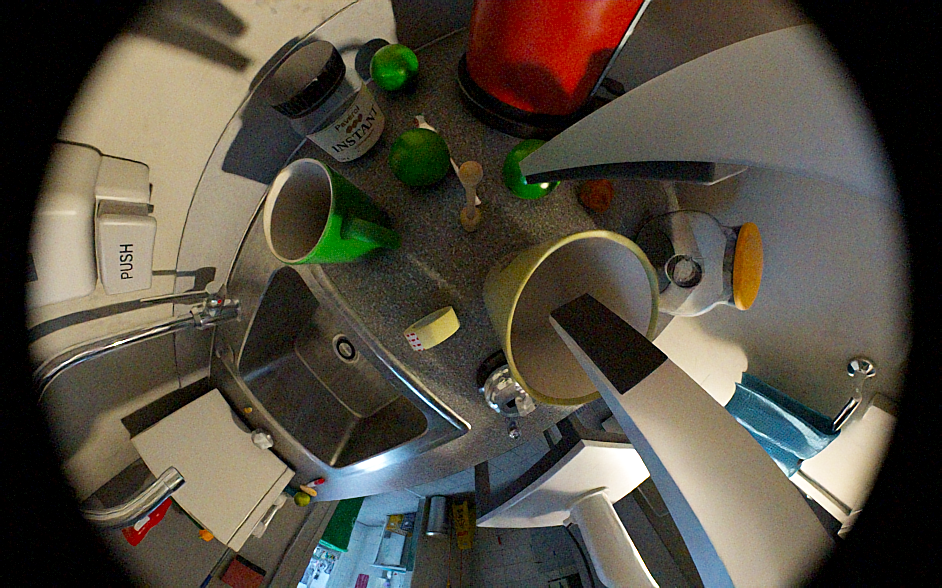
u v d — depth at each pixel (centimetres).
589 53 5.5
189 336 14.3
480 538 136.7
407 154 11.8
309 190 10.9
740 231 6.2
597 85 8.7
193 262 10.9
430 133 11.6
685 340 31.9
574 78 7.9
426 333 14.3
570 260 13.8
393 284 19.0
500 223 17.8
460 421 22.4
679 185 16.4
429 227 17.9
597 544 14.2
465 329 20.1
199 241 10.5
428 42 11.8
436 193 17.2
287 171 7.9
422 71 13.5
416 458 25.0
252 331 21.2
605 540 14.1
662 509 63.2
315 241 13.7
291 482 32.3
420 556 91.2
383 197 17.1
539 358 13.3
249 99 5.8
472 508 171.4
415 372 21.2
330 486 29.9
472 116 15.2
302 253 11.4
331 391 41.8
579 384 9.5
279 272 19.1
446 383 21.5
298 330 36.5
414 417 29.1
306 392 35.4
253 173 12.3
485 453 24.6
